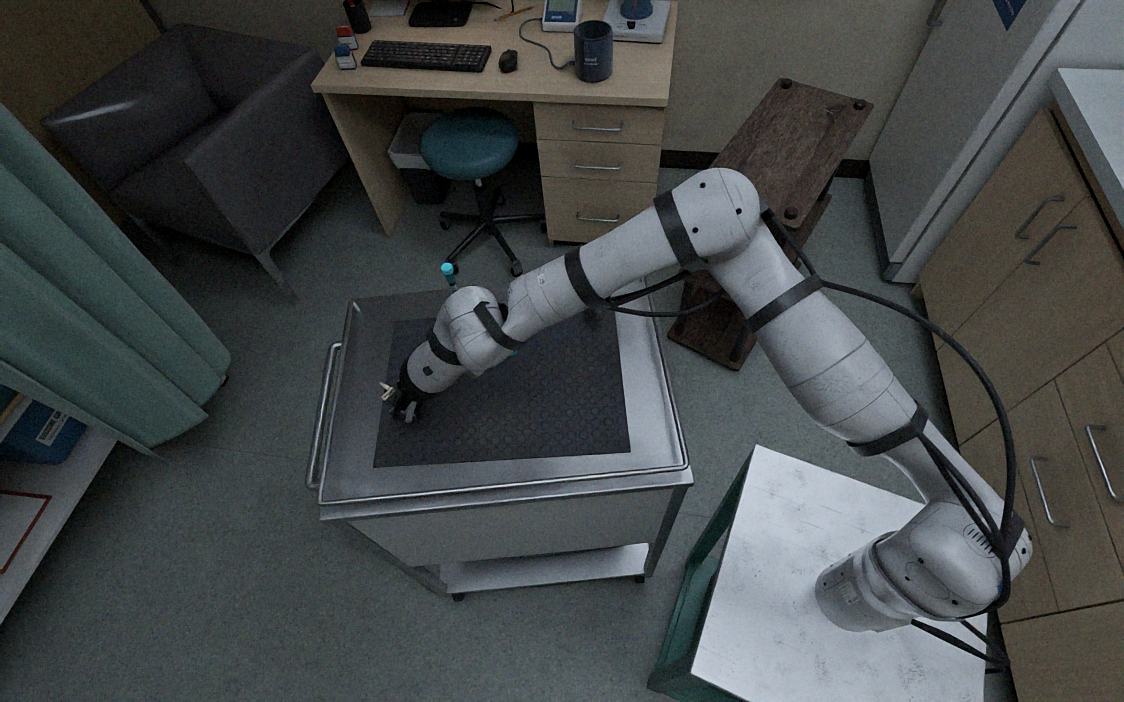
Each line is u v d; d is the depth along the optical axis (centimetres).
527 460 91.1
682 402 195.0
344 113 202.0
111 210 225.9
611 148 189.2
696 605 146.1
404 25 202.6
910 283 216.8
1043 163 143.9
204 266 245.8
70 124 191.0
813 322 55.5
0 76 183.5
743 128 159.9
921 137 190.5
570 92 173.6
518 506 92.1
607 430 92.8
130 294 136.5
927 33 196.3
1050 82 140.9
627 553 154.2
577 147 191.1
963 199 178.1
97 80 198.1
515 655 155.6
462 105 244.8
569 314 64.4
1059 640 122.8
